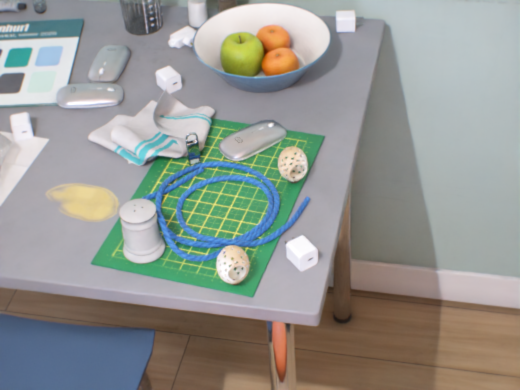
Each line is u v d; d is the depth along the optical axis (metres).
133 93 1.735
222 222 1.472
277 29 1.766
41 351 1.687
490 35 1.881
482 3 1.842
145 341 1.672
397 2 1.877
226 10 1.803
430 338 2.257
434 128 2.045
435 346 2.239
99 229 1.480
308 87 1.720
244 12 1.813
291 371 1.514
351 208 2.095
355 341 2.262
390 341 2.257
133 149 1.568
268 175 1.546
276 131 1.598
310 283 1.376
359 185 2.185
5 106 1.724
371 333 2.277
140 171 1.576
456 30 1.889
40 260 1.438
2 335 1.716
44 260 1.438
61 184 1.562
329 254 1.416
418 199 2.175
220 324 2.322
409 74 1.974
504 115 1.989
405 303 2.340
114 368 1.640
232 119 1.664
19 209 1.524
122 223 1.387
